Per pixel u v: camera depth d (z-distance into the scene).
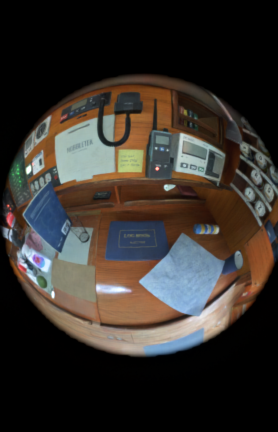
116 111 0.113
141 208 0.454
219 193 0.375
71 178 0.218
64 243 0.291
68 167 0.192
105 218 0.402
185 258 0.290
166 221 0.406
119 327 0.099
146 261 0.287
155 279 0.243
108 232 0.336
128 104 0.099
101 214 0.417
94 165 0.214
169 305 0.175
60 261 0.229
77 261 0.254
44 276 0.146
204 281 0.218
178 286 0.221
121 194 0.526
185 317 0.119
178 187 0.598
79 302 0.144
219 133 0.158
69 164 0.186
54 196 0.226
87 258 0.271
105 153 0.197
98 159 0.205
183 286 0.219
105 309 0.154
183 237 0.351
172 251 0.301
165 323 0.115
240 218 0.241
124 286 0.223
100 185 0.277
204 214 0.450
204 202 0.507
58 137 0.106
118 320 0.129
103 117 0.120
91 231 0.350
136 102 0.094
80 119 0.109
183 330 0.290
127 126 0.156
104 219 0.397
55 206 0.238
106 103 0.087
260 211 0.076
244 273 0.140
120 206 0.458
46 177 0.193
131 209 0.447
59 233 0.262
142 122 0.168
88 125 0.122
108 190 0.553
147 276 0.250
